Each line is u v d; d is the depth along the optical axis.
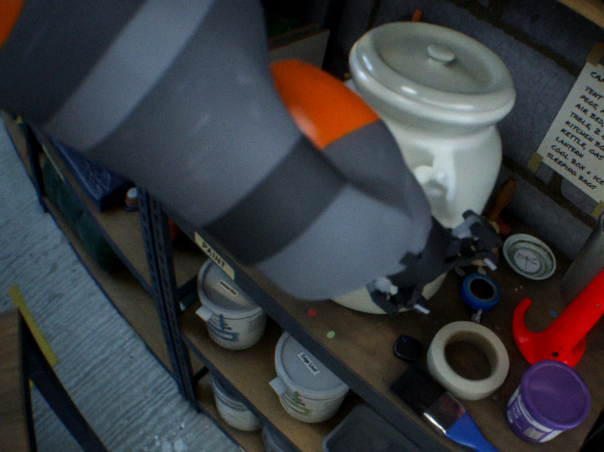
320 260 0.313
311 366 0.980
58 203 1.410
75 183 1.112
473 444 0.687
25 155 1.531
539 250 0.936
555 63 0.770
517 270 0.875
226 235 0.275
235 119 0.231
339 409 1.119
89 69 0.161
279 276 0.319
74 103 0.171
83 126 0.187
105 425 1.290
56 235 1.536
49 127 0.180
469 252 0.571
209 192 0.249
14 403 0.495
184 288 1.098
